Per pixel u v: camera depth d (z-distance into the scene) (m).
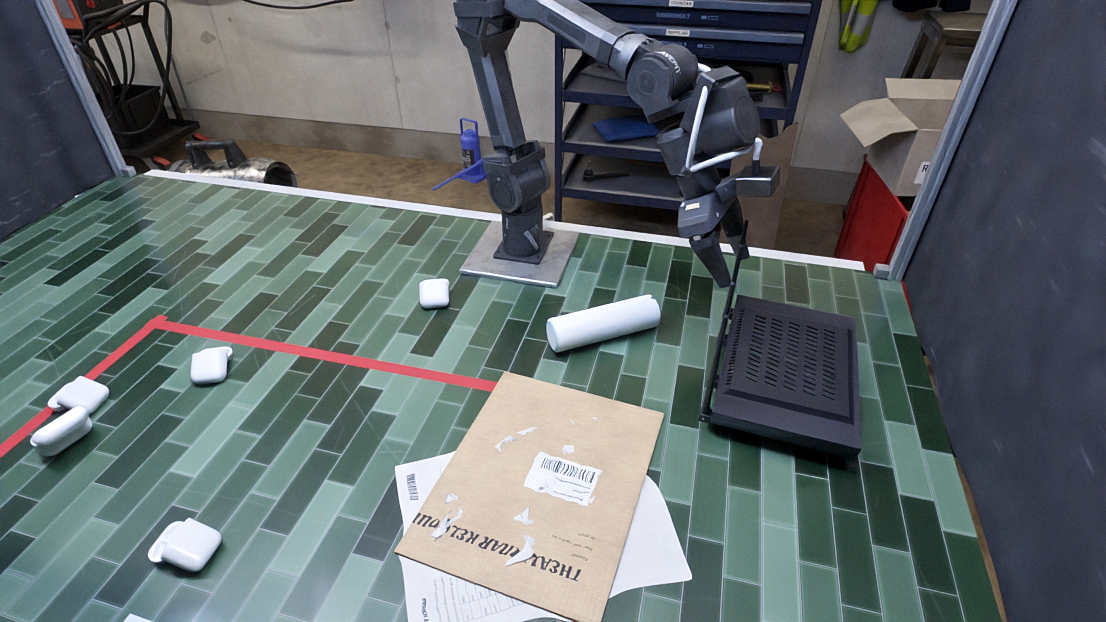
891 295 0.961
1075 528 0.499
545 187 0.992
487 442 0.735
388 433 0.753
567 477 0.695
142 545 0.637
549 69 2.825
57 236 1.125
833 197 2.853
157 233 1.129
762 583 0.600
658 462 0.715
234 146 2.395
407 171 3.173
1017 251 0.657
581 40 0.752
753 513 0.661
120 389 0.816
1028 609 0.539
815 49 2.502
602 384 0.815
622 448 0.726
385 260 1.051
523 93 2.924
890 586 0.596
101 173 1.290
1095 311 0.519
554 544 0.630
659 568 0.613
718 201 0.757
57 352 0.874
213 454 0.730
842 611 0.578
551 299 0.961
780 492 0.682
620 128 2.418
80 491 0.690
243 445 0.740
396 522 0.657
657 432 0.745
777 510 0.664
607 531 0.641
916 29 2.371
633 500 0.670
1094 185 0.542
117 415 0.779
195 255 1.070
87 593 0.597
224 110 3.413
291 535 0.646
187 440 0.747
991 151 0.748
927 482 0.689
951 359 0.773
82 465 0.718
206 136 3.559
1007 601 0.574
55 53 1.159
